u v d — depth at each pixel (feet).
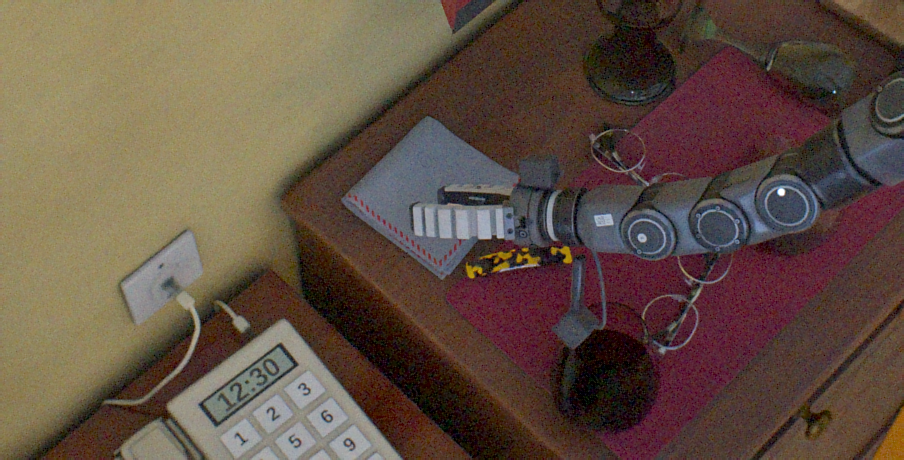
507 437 5.456
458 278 5.361
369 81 5.611
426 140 5.606
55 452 5.402
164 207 5.134
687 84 5.774
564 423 5.090
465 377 5.229
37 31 4.191
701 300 5.314
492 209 4.457
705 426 5.088
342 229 5.457
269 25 4.955
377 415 5.481
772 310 5.297
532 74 5.803
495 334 5.243
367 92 5.647
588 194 4.426
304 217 5.482
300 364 5.404
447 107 5.724
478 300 5.308
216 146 5.144
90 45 4.382
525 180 4.461
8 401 5.143
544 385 5.149
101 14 4.338
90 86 4.489
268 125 5.298
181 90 4.820
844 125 4.067
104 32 4.393
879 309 5.312
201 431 5.271
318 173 5.574
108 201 4.886
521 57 5.842
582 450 5.042
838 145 4.049
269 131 5.325
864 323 5.284
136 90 4.656
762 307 5.302
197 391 5.327
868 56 5.856
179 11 4.582
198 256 5.413
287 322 5.466
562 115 5.710
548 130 5.675
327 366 5.576
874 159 4.000
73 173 4.672
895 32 5.834
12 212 4.571
